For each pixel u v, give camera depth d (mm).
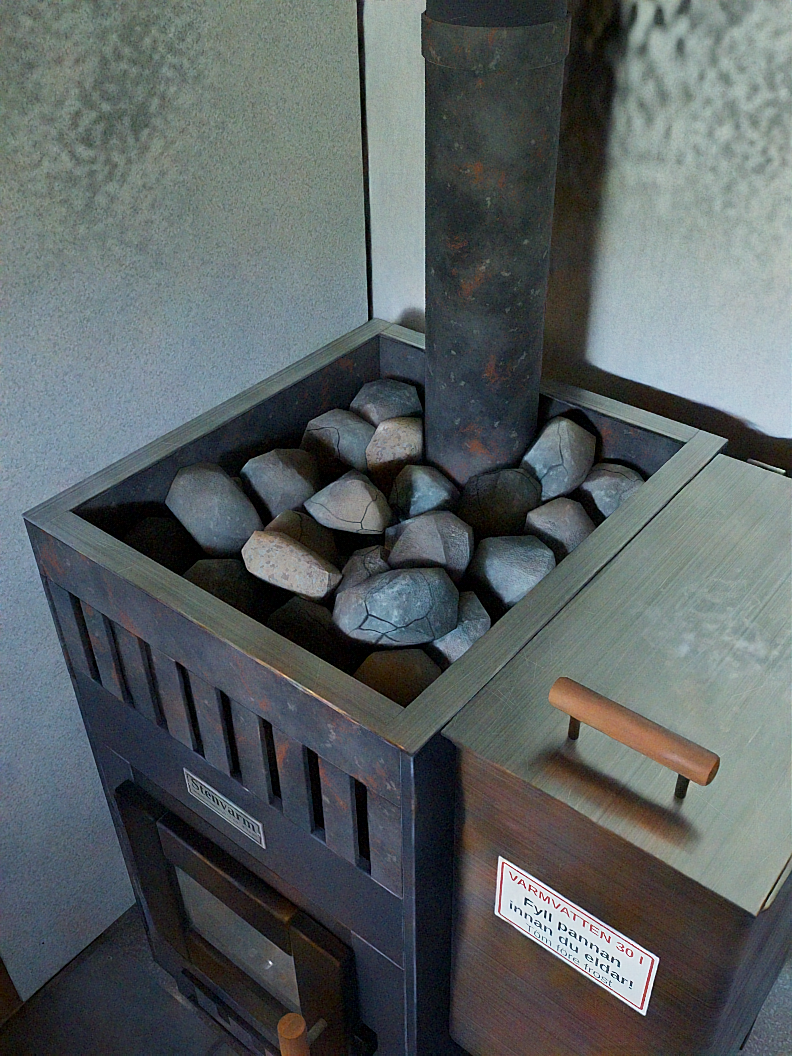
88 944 1421
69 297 1004
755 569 848
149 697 948
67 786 1266
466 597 869
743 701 732
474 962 868
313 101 1162
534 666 764
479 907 817
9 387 989
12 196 917
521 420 1017
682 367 1143
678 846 638
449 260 917
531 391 1007
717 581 837
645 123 1035
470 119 835
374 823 786
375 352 1212
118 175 996
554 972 792
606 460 1079
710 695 738
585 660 768
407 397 1158
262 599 915
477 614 852
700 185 1030
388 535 966
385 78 1211
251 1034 1189
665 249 1087
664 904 662
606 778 680
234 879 983
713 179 1018
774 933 783
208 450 1050
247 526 945
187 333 1143
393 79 1203
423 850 782
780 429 1104
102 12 919
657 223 1079
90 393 1068
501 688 747
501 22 789
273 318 1243
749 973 740
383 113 1238
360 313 1373
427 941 865
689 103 996
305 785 830
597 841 675
